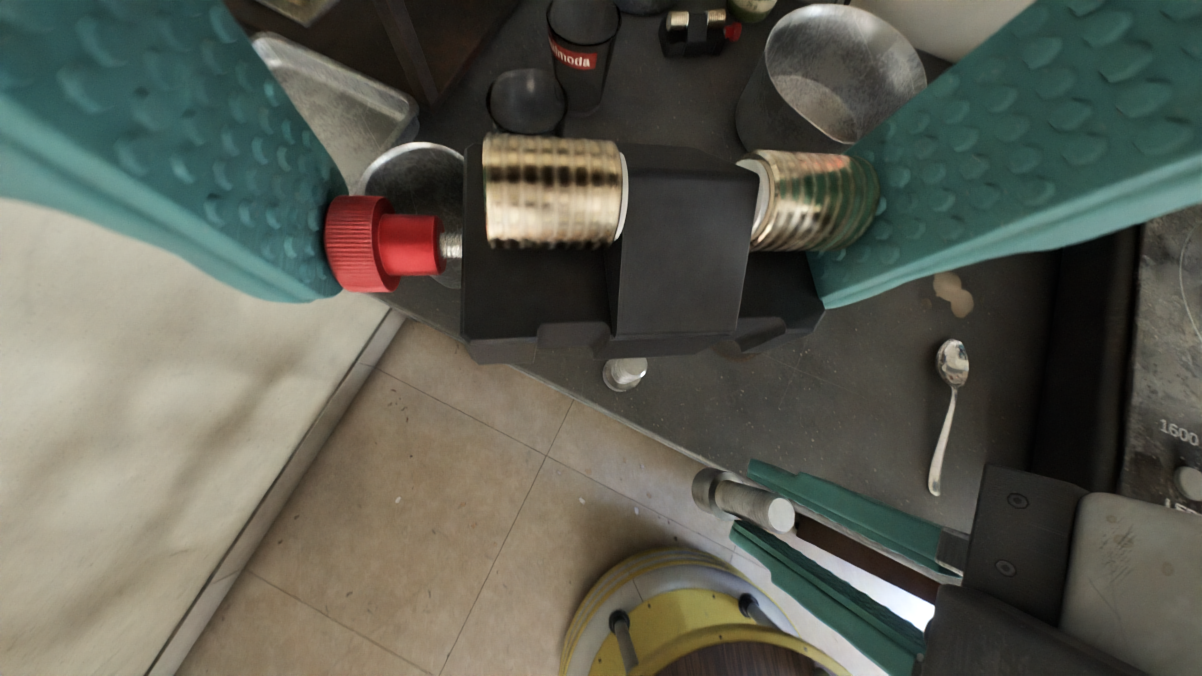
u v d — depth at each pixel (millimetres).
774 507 197
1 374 414
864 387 331
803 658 617
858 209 57
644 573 873
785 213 55
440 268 65
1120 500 100
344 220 57
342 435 1073
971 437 325
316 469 1047
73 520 552
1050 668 87
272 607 960
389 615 970
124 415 551
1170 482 261
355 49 377
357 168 353
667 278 58
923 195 53
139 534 663
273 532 1002
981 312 356
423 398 1112
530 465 1082
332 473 1047
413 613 974
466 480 1062
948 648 103
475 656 959
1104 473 269
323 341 880
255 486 891
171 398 605
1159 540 92
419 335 1159
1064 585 104
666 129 388
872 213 58
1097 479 270
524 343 59
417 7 395
